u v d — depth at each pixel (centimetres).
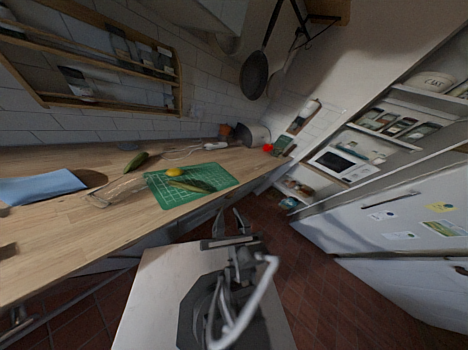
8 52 27.7
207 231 113.3
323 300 97.9
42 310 42.4
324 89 81.6
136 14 33.8
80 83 37.2
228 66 60.4
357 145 116.6
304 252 126.8
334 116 84.4
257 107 101.6
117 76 40.7
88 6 29.1
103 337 58.2
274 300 40.9
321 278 111.1
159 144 64.5
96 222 29.4
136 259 61.2
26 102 34.1
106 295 68.0
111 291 69.6
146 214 34.4
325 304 96.2
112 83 41.2
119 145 52.1
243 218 30.1
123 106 46.0
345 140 120.3
